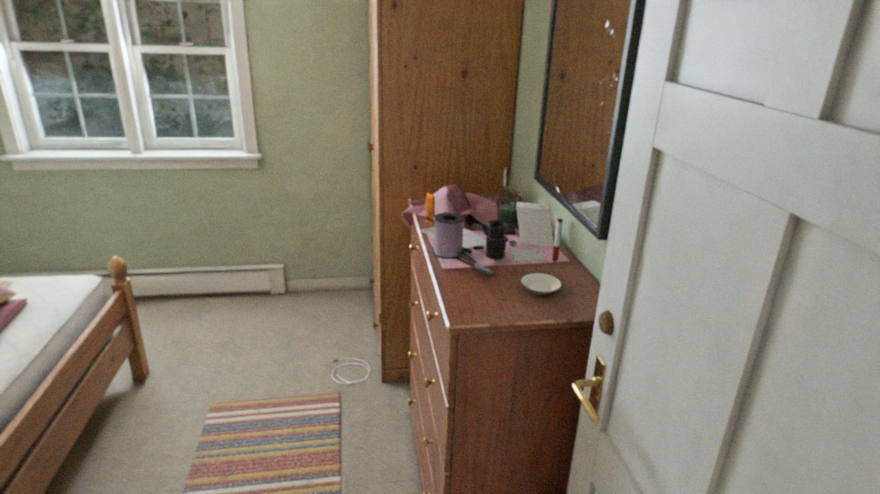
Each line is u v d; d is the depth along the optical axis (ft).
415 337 7.386
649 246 3.345
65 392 6.737
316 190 11.294
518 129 7.727
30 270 11.016
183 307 11.294
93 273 11.122
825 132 2.020
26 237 10.751
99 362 7.642
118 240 11.057
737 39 2.529
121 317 8.397
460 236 5.565
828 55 1.998
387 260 8.424
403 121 7.631
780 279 2.318
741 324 2.497
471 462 5.148
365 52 10.398
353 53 10.372
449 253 5.576
